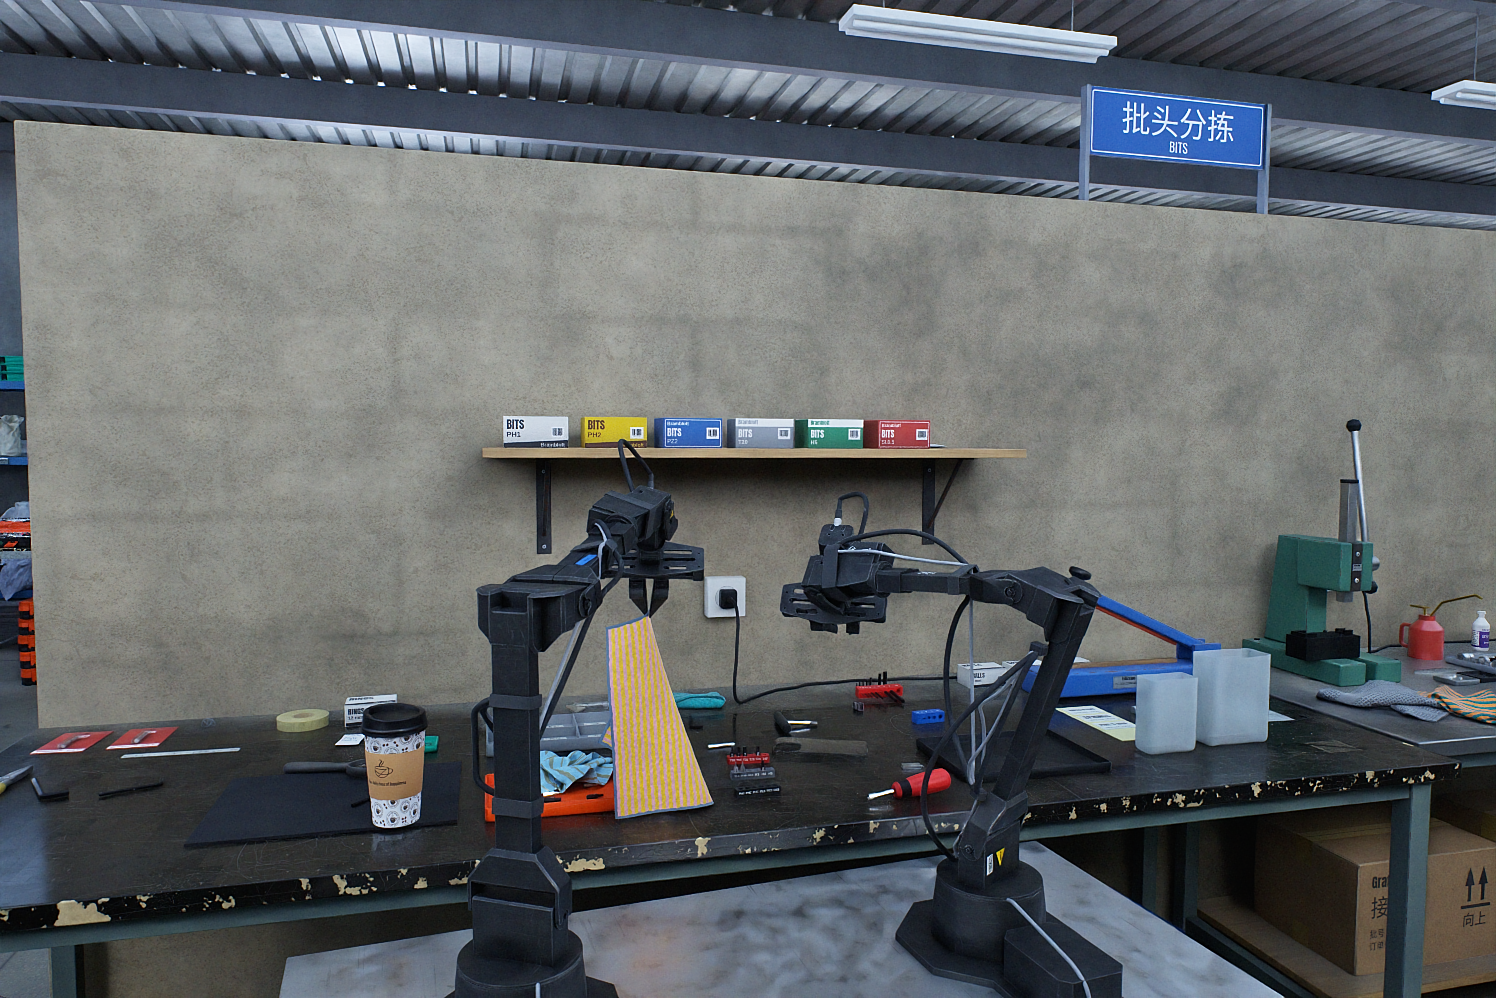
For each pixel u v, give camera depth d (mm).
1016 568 2345
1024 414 2325
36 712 4818
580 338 2053
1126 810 1523
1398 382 2599
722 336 2129
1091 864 2449
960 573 1180
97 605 1856
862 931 1212
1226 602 2503
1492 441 2692
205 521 1894
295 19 5231
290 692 1952
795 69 5903
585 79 6867
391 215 1945
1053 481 2356
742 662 2186
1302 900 2282
